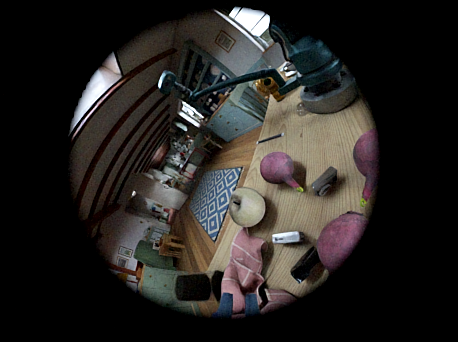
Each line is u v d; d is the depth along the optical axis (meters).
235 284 0.109
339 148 0.122
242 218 0.166
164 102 2.611
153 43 0.785
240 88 0.756
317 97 0.155
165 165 7.828
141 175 2.715
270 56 0.975
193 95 0.368
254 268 0.119
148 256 1.316
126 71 0.793
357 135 0.096
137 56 0.758
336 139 0.131
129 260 2.234
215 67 1.305
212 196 1.981
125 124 1.525
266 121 0.378
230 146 2.617
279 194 0.190
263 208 0.172
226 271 0.133
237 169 1.748
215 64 1.253
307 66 0.121
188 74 1.560
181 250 1.797
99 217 1.388
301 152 0.191
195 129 3.922
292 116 0.264
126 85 0.970
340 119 0.132
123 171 2.363
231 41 0.942
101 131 0.987
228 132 2.524
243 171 1.579
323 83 0.129
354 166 0.091
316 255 0.071
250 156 1.632
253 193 0.188
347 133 0.114
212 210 1.702
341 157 0.115
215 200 1.804
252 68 1.214
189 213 2.554
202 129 3.731
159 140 4.421
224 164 2.333
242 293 0.102
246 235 0.170
